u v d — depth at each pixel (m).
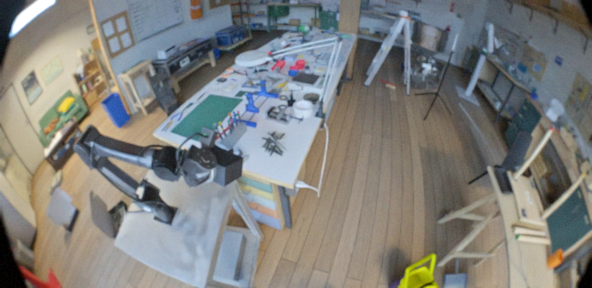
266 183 0.830
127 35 1.818
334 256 1.165
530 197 0.544
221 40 3.578
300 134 0.916
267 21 5.064
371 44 4.536
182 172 0.393
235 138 0.855
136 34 1.970
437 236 1.188
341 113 2.286
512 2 1.560
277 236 1.270
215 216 0.604
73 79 2.064
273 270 1.093
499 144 1.924
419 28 2.186
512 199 0.589
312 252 1.189
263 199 0.966
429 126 2.154
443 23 3.684
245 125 0.907
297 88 1.188
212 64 3.387
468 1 2.894
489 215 0.689
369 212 1.397
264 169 0.769
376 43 4.661
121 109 2.086
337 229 1.309
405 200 1.452
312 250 1.200
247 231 1.147
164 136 0.905
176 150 0.417
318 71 1.411
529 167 1.556
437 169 1.669
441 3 3.342
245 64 0.847
